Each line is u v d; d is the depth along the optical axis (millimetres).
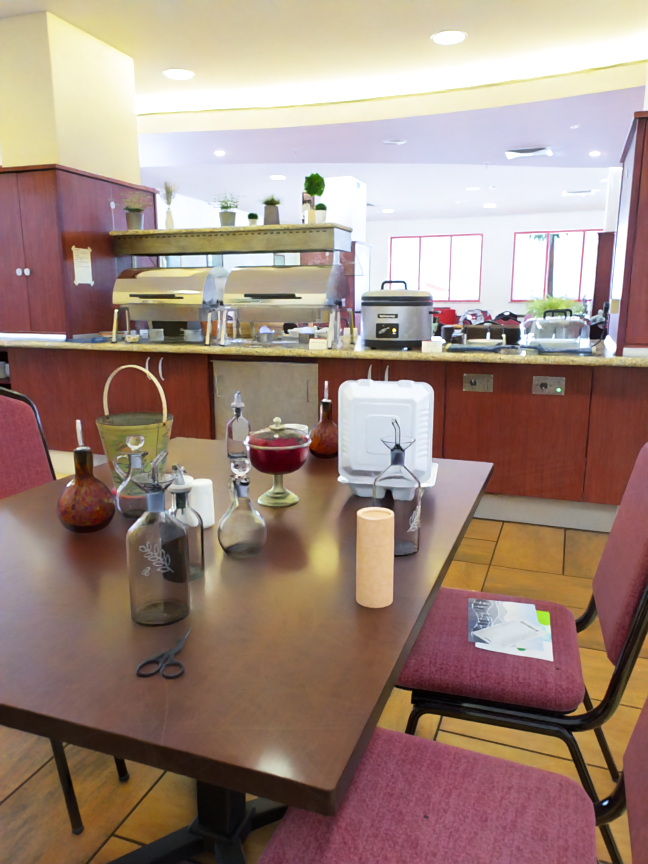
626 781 895
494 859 846
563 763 1712
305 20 4006
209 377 3936
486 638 1375
